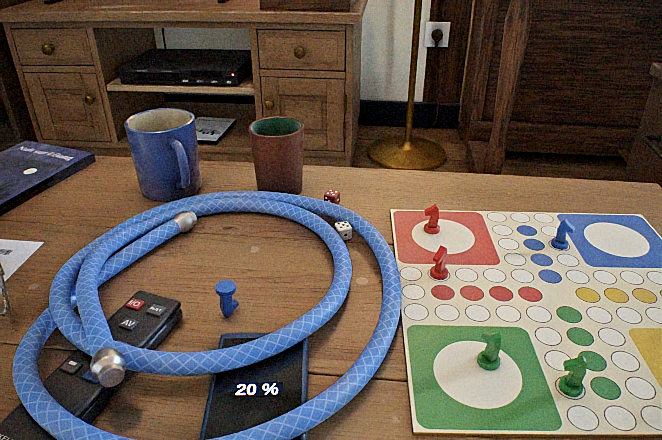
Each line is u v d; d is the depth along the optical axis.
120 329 0.408
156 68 1.462
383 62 1.854
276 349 0.390
